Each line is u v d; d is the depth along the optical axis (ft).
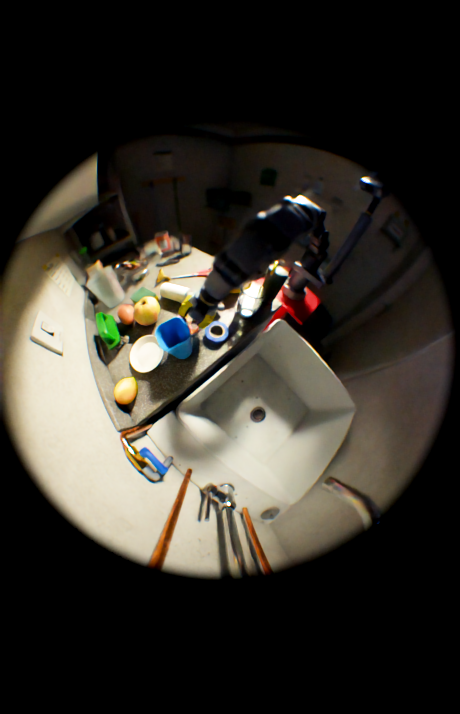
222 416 1.832
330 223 1.969
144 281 1.369
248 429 1.764
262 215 0.273
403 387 0.432
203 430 1.114
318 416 1.576
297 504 0.519
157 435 0.830
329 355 3.716
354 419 0.957
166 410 1.165
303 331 4.867
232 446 1.375
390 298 1.335
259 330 1.537
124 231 1.954
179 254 1.686
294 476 0.906
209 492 0.501
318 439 1.179
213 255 6.793
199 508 0.415
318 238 0.865
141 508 0.190
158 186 1.716
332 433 1.058
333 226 1.972
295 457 1.208
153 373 0.927
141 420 0.765
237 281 0.457
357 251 1.911
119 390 0.673
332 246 2.565
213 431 1.345
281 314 2.409
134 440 0.636
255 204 3.229
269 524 0.409
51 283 0.349
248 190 2.741
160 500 0.318
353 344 2.583
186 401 0.985
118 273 1.256
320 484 0.588
